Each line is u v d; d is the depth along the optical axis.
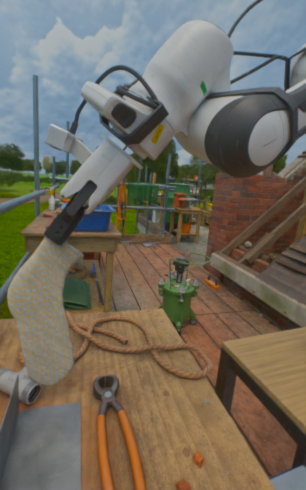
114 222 21.765
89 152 0.354
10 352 0.566
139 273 3.327
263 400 0.569
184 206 5.398
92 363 0.553
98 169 0.324
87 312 1.850
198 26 0.303
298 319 1.956
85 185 0.337
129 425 0.402
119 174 0.333
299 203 3.747
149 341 0.626
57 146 0.318
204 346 1.914
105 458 0.352
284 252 2.463
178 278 2.104
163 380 0.521
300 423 0.481
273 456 1.156
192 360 0.587
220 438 0.410
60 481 0.333
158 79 0.313
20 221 18.851
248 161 0.303
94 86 0.292
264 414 1.371
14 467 0.345
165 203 4.928
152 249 4.573
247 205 3.244
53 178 4.123
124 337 0.653
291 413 0.499
